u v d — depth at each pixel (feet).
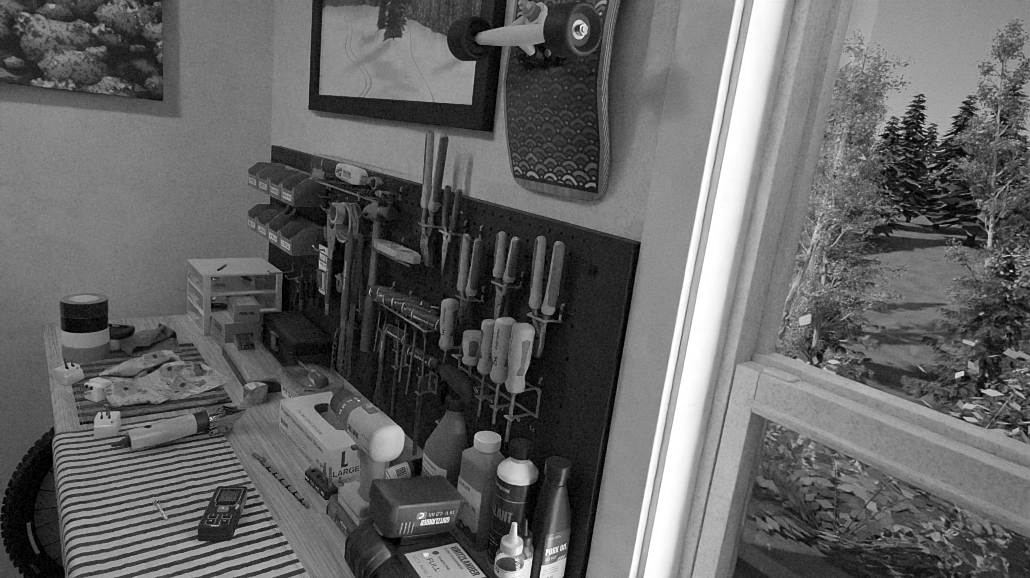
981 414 32.642
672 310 2.657
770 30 2.460
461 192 3.699
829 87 2.611
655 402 2.755
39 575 6.337
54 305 6.127
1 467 6.216
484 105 3.611
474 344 3.450
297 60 6.136
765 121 2.591
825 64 2.565
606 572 3.050
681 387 2.726
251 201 6.941
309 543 3.282
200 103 6.413
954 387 48.125
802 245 64.775
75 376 4.679
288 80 6.364
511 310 3.474
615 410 2.947
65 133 5.837
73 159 5.922
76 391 4.571
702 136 2.498
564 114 3.001
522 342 3.108
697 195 2.530
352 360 5.219
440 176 3.860
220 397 4.738
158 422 4.011
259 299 6.813
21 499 6.154
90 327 5.026
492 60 3.566
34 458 6.160
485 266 3.648
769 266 2.767
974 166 92.935
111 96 5.968
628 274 2.791
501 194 3.656
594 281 2.956
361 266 4.591
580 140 2.970
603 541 3.055
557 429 3.220
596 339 2.965
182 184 6.504
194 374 4.977
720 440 2.900
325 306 5.299
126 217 6.289
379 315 4.328
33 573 6.305
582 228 3.061
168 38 6.114
